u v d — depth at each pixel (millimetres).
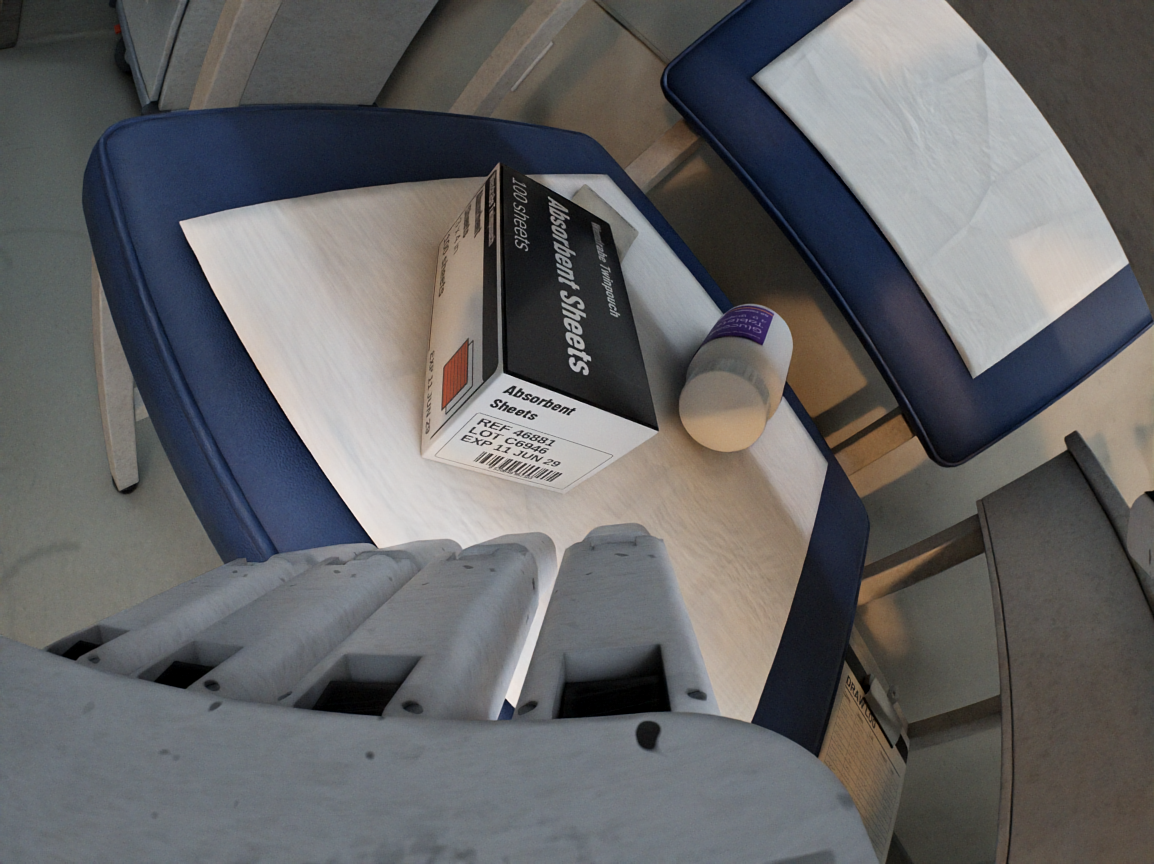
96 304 280
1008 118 311
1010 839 151
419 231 267
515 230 210
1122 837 95
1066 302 338
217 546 173
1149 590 184
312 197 228
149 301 162
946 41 312
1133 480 476
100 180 165
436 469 207
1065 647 227
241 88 285
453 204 298
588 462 220
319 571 71
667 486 297
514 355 173
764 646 286
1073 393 512
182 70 514
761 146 438
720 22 414
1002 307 374
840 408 724
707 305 468
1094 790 131
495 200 219
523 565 75
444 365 209
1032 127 301
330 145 259
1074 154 114
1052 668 224
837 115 392
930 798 835
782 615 313
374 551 90
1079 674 200
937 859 868
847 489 506
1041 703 211
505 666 56
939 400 432
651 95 694
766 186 453
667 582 56
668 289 429
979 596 678
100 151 163
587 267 233
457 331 208
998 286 371
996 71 298
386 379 211
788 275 698
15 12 426
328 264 217
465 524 203
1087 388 496
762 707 264
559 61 740
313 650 51
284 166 229
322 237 222
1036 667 237
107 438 420
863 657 548
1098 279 312
